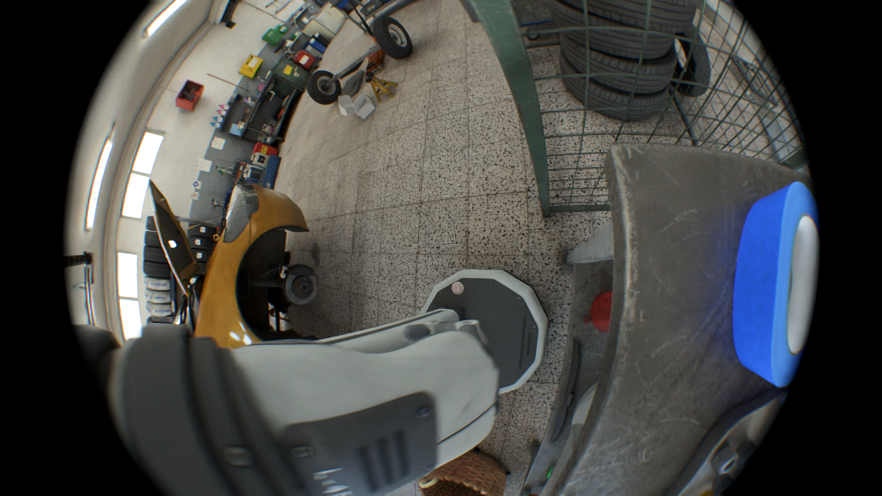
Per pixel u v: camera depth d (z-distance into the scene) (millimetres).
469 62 1180
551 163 881
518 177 957
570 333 511
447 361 57
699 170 56
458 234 1081
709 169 51
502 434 807
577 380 471
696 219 58
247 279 847
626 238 83
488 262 988
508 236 955
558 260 831
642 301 73
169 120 1088
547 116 899
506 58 169
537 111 252
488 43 1120
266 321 1031
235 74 2011
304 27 2844
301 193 2122
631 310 76
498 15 115
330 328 1556
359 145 1627
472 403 55
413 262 1198
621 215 88
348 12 3771
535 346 619
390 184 1365
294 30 2764
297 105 3189
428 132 1264
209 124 1903
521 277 904
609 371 80
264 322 1017
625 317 78
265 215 842
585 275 514
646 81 407
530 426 750
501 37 142
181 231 901
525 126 293
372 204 1429
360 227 1465
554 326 801
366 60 1966
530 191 923
